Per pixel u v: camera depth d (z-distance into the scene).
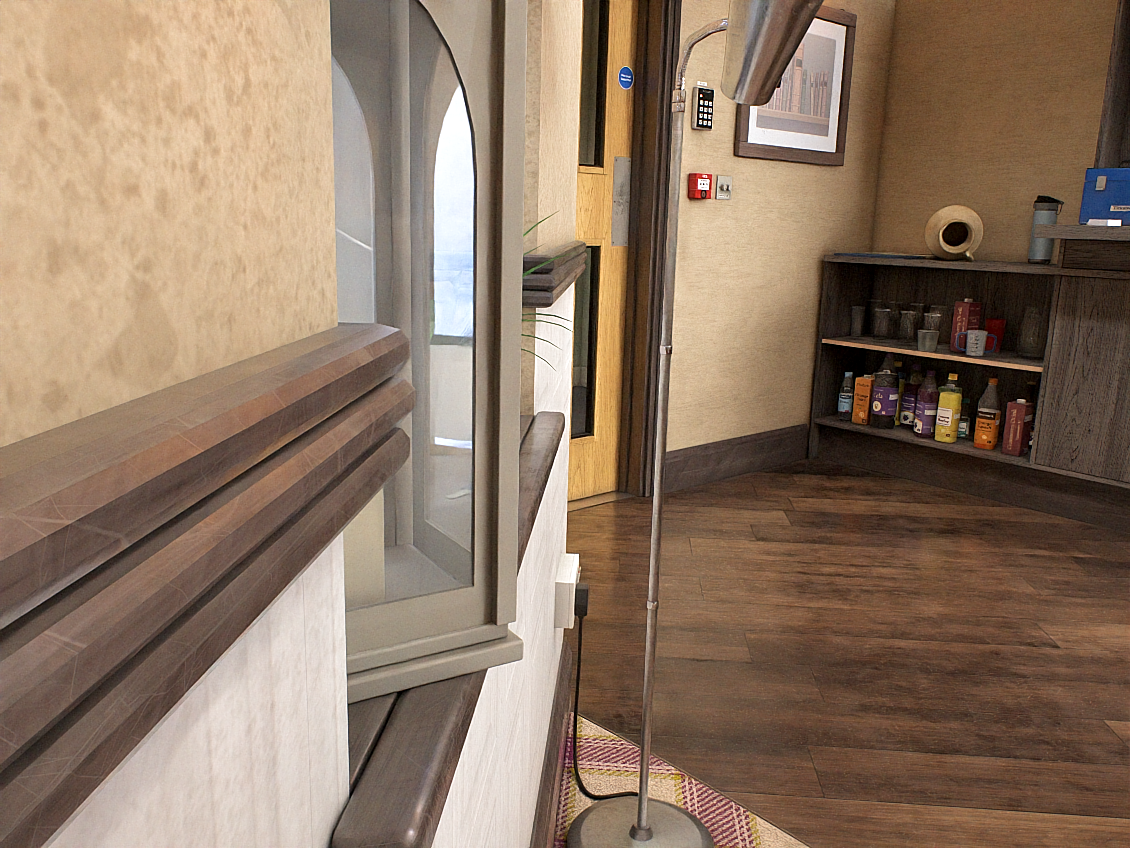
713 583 2.721
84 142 0.179
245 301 0.258
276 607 0.292
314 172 0.310
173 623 0.188
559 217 1.379
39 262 0.167
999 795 1.738
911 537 3.174
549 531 1.446
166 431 0.182
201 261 0.230
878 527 3.270
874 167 4.173
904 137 4.092
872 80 4.042
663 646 2.309
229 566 0.198
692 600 2.595
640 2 3.221
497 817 0.912
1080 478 3.382
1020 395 3.817
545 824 1.399
